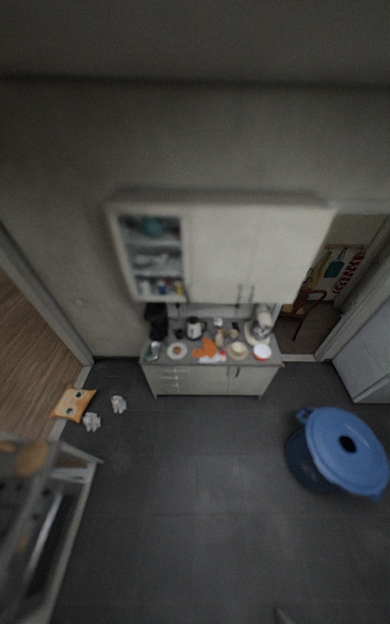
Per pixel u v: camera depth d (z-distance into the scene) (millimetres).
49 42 540
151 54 615
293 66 701
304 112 1046
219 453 2048
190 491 1832
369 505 1788
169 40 505
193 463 1983
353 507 1776
